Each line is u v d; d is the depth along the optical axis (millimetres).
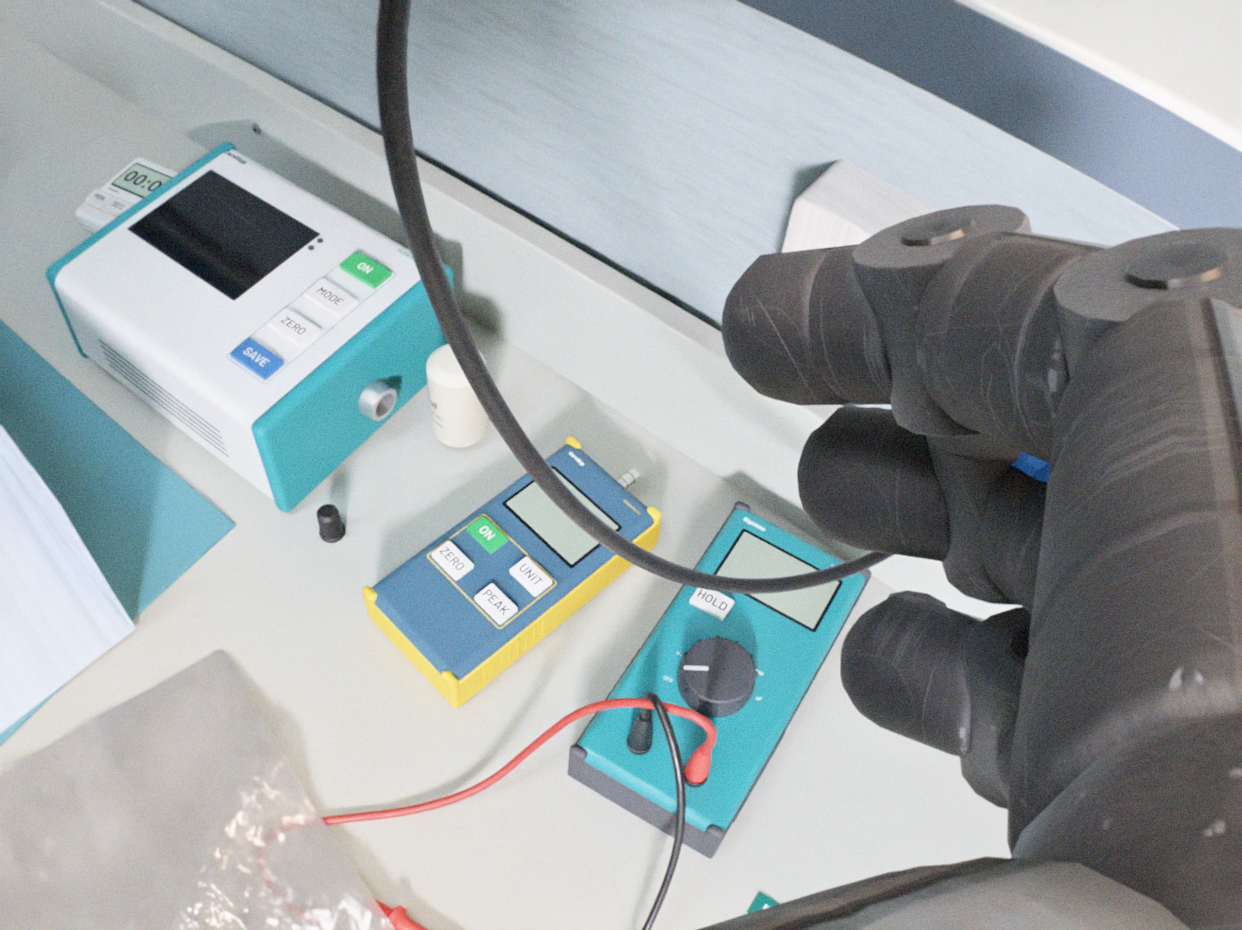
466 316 745
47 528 614
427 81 650
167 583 604
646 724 506
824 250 97
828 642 577
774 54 482
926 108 451
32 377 681
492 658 568
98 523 622
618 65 546
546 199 655
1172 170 158
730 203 563
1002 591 100
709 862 540
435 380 624
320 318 621
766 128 514
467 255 696
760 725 545
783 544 609
